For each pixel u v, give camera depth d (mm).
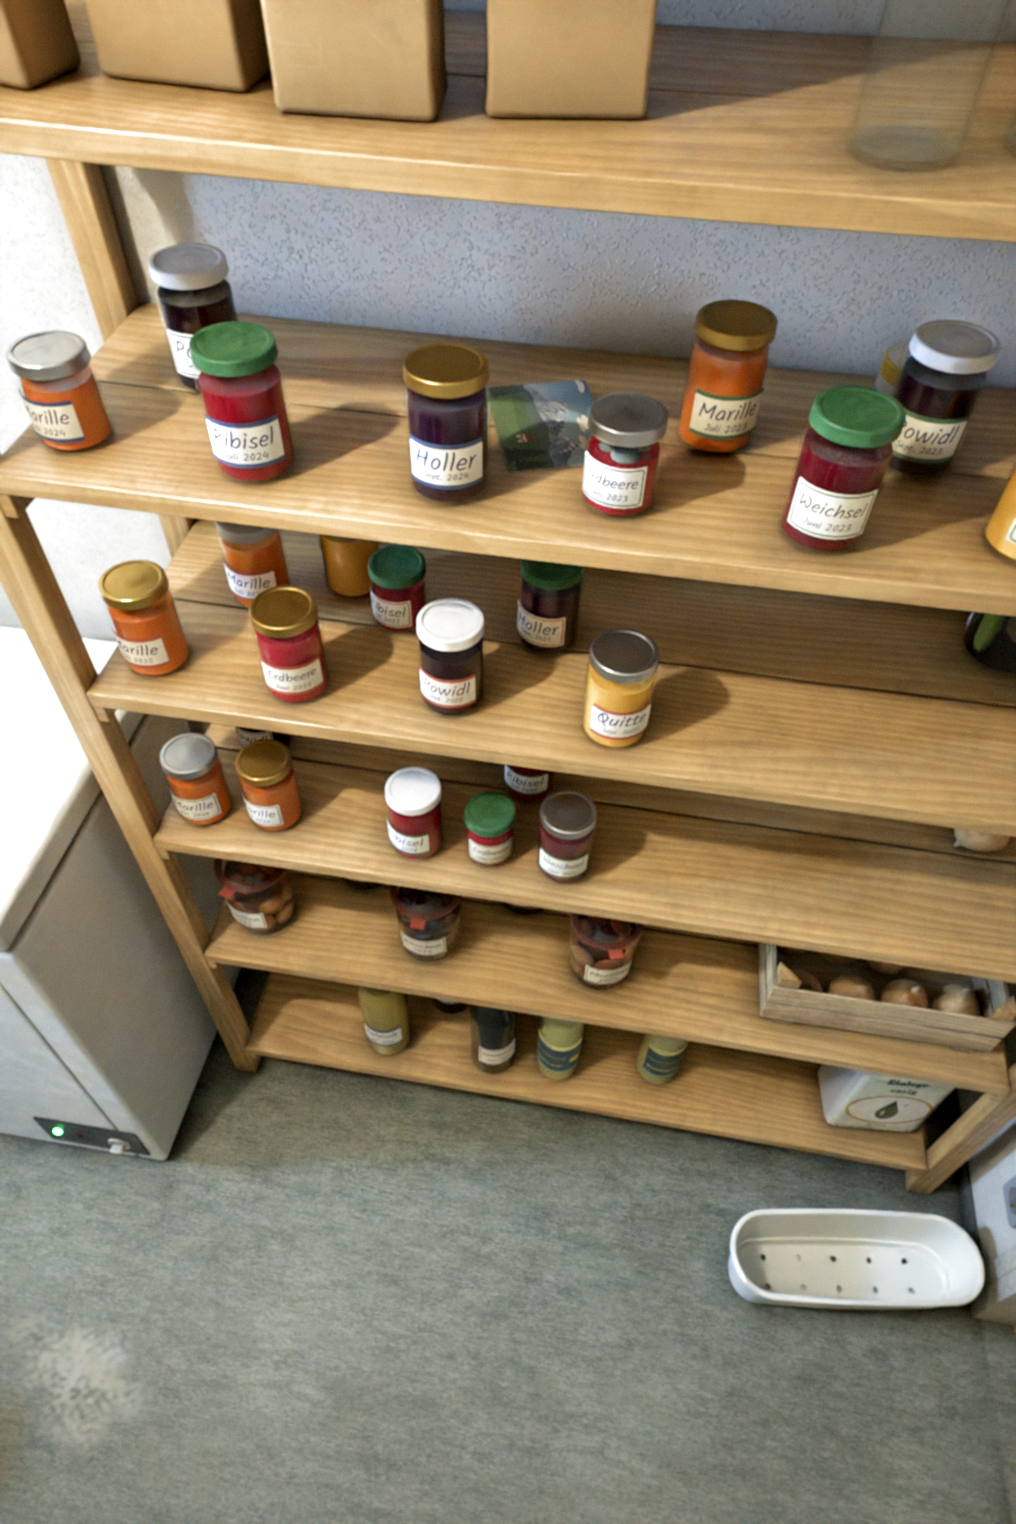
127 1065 1524
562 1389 1560
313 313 1063
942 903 1248
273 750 1246
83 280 1043
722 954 1541
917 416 842
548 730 1055
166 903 1421
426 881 1255
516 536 823
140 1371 1568
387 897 1598
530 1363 1581
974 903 1249
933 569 803
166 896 1405
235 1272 1659
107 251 1014
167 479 866
